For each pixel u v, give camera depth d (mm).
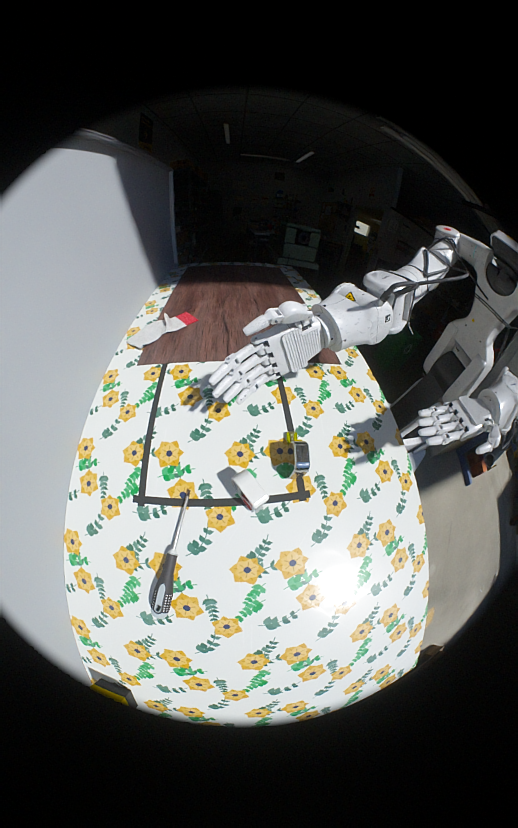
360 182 1578
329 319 240
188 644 127
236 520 261
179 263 2131
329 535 246
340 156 1111
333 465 316
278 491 290
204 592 191
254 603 183
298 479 302
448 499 890
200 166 2393
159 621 147
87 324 317
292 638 139
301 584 201
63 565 159
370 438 349
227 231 4342
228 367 250
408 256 2000
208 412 367
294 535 249
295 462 268
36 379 189
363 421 372
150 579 191
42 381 204
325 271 3656
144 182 310
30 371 174
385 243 1958
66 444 264
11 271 81
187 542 236
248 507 261
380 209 1581
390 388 1553
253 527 256
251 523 260
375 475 303
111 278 369
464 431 162
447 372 398
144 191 342
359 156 851
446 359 402
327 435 351
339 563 216
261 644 134
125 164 170
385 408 396
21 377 155
